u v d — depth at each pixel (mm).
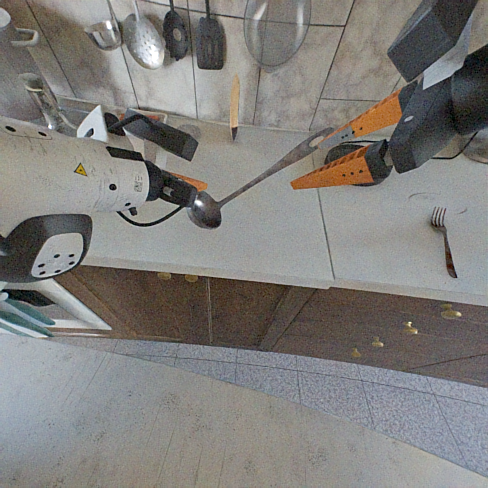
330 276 515
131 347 1239
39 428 368
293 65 722
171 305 778
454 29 182
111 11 641
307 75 739
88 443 360
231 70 741
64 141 253
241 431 373
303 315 763
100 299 778
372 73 733
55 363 412
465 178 740
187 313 828
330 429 385
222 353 1247
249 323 879
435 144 227
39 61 789
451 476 375
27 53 646
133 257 509
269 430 377
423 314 669
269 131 851
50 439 362
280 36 679
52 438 363
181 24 645
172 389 397
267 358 1249
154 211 591
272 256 535
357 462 369
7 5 711
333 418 392
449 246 587
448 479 373
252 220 596
